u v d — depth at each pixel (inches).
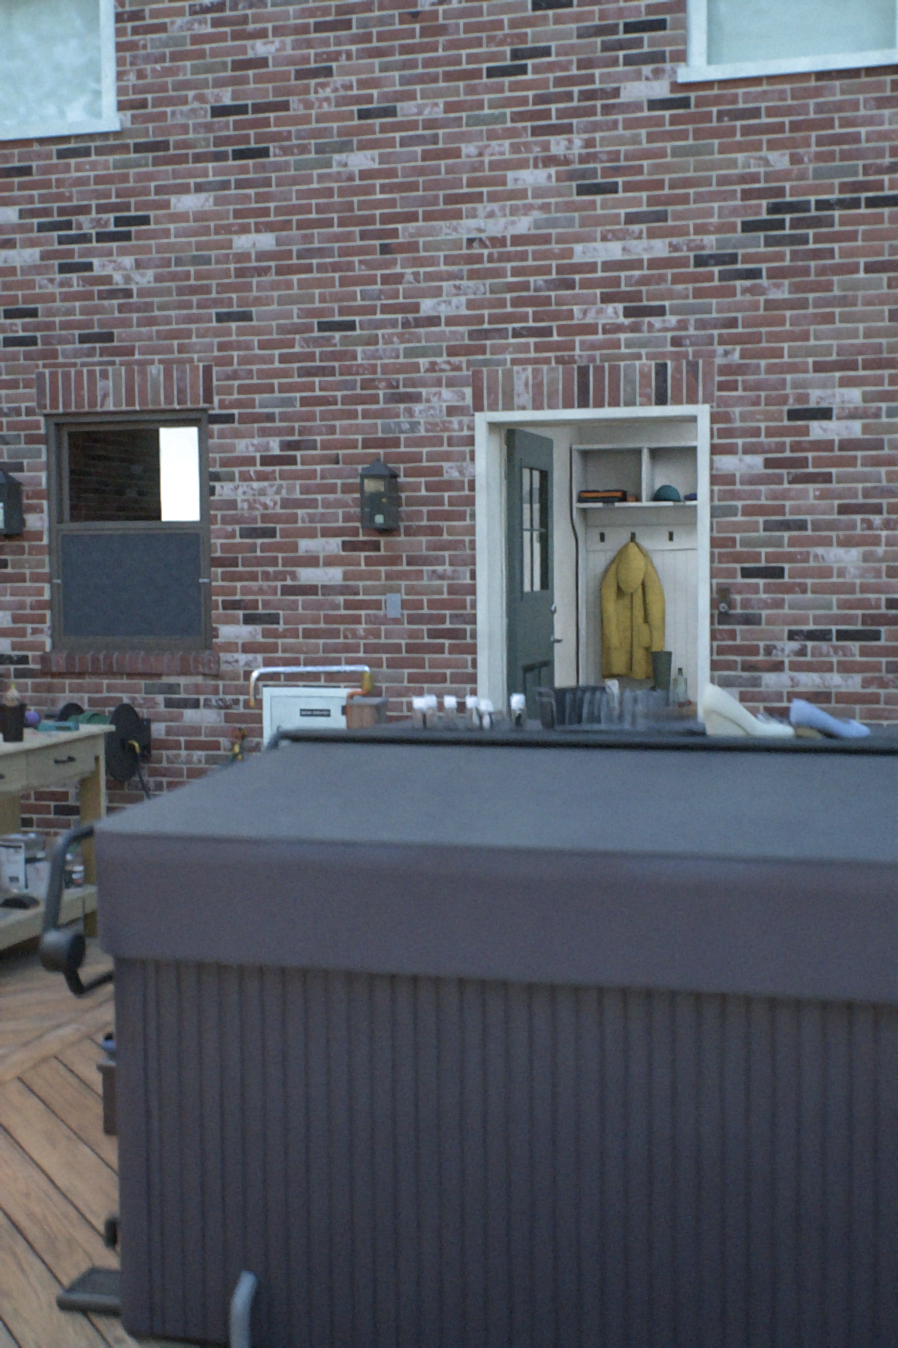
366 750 158.49
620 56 312.23
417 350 326.26
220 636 341.51
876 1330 112.66
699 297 310.97
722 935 112.28
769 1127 113.63
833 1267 113.08
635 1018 115.65
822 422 306.65
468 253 322.26
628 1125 116.27
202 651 343.11
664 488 428.48
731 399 310.62
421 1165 120.60
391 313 327.15
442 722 194.29
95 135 341.61
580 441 442.33
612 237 314.59
